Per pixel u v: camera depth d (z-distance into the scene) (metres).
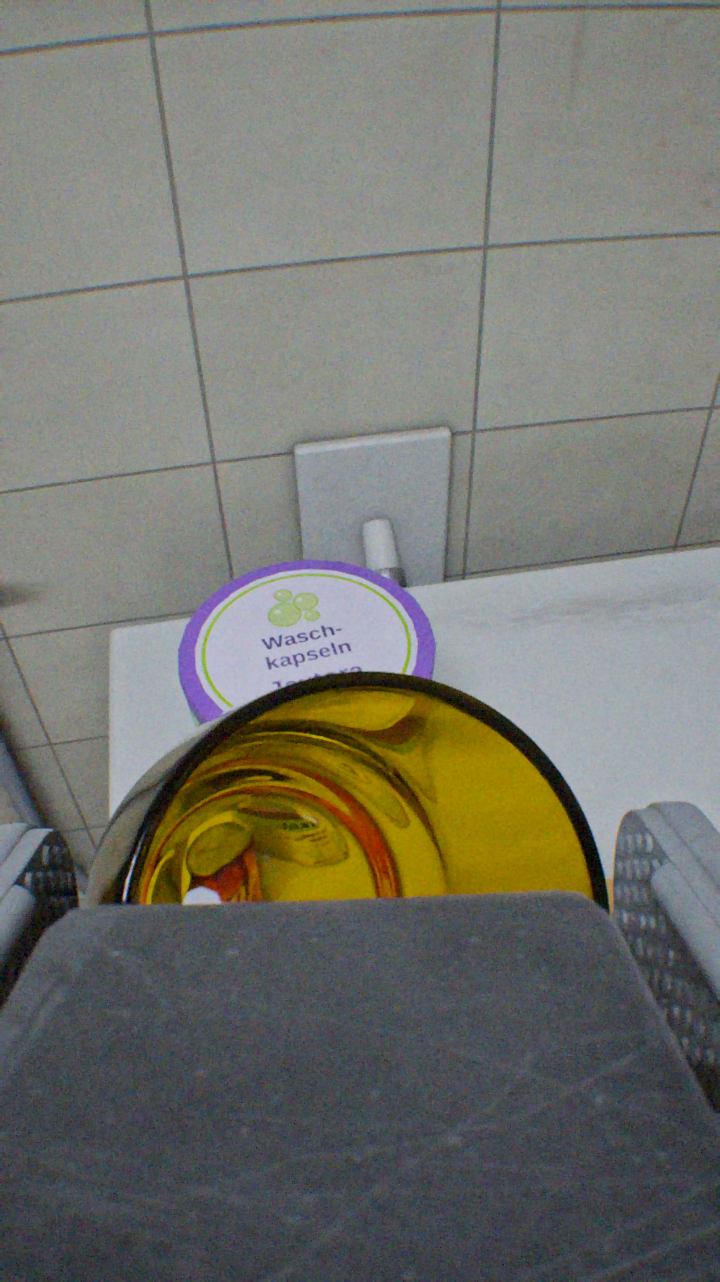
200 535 0.772
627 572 0.705
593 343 0.699
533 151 0.586
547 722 0.615
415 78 0.542
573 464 0.781
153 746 0.610
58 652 0.839
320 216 0.597
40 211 0.563
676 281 0.671
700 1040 0.112
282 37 0.514
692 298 0.683
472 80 0.548
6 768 0.887
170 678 0.648
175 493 0.738
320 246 0.612
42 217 0.566
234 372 0.670
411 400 0.712
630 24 0.535
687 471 0.806
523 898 0.052
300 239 0.606
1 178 0.544
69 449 0.692
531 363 0.704
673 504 0.832
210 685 0.496
